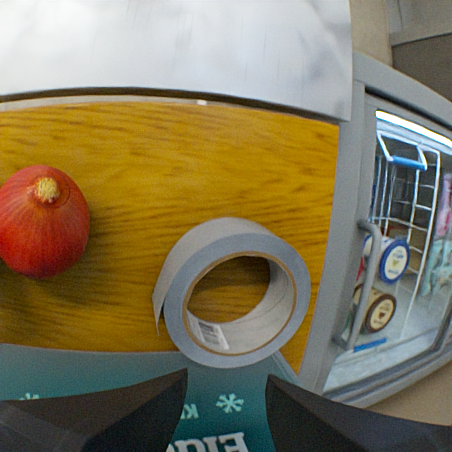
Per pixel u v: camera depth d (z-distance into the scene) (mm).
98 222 207
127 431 51
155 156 207
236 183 227
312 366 381
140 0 177
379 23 1128
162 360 232
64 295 213
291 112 266
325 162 242
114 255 217
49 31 164
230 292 250
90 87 190
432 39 885
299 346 288
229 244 189
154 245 223
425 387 525
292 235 251
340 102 243
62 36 169
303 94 233
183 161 213
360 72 287
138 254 221
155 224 219
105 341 232
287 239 251
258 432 161
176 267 191
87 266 213
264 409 183
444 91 915
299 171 238
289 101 232
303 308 219
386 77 298
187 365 229
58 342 221
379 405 502
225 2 194
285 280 221
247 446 148
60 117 180
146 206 214
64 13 162
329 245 332
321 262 267
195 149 213
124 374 207
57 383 178
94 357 220
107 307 225
